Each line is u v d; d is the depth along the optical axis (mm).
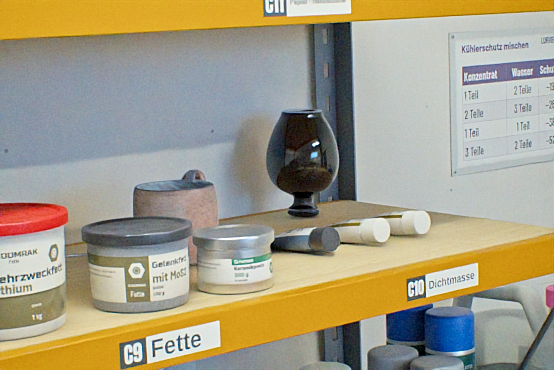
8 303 1184
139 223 1337
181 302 1304
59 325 1230
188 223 1311
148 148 1764
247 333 1310
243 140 1864
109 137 1724
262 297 1335
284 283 1392
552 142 2284
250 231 1380
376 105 2019
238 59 1844
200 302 1319
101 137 1717
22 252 1182
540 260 1584
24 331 1196
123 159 1741
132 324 1243
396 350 1633
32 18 1128
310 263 1492
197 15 1235
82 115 1696
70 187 1695
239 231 1383
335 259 1510
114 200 1739
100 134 1715
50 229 1201
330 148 1769
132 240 1261
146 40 1746
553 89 2272
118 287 1277
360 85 1994
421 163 2092
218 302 1316
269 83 1883
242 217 1835
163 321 1250
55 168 1679
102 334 1209
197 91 1806
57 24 1143
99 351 1203
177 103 1787
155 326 1239
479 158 2171
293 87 1912
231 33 1832
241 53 1847
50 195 1678
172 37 1771
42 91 1656
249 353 1908
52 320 1218
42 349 1166
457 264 1492
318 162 1756
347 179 1948
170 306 1291
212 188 1515
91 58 1696
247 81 1858
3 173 1633
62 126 1679
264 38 1870
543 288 2312
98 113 1710
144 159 1762
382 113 2028
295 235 1547
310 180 1760
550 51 2257
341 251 1556
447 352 1670
